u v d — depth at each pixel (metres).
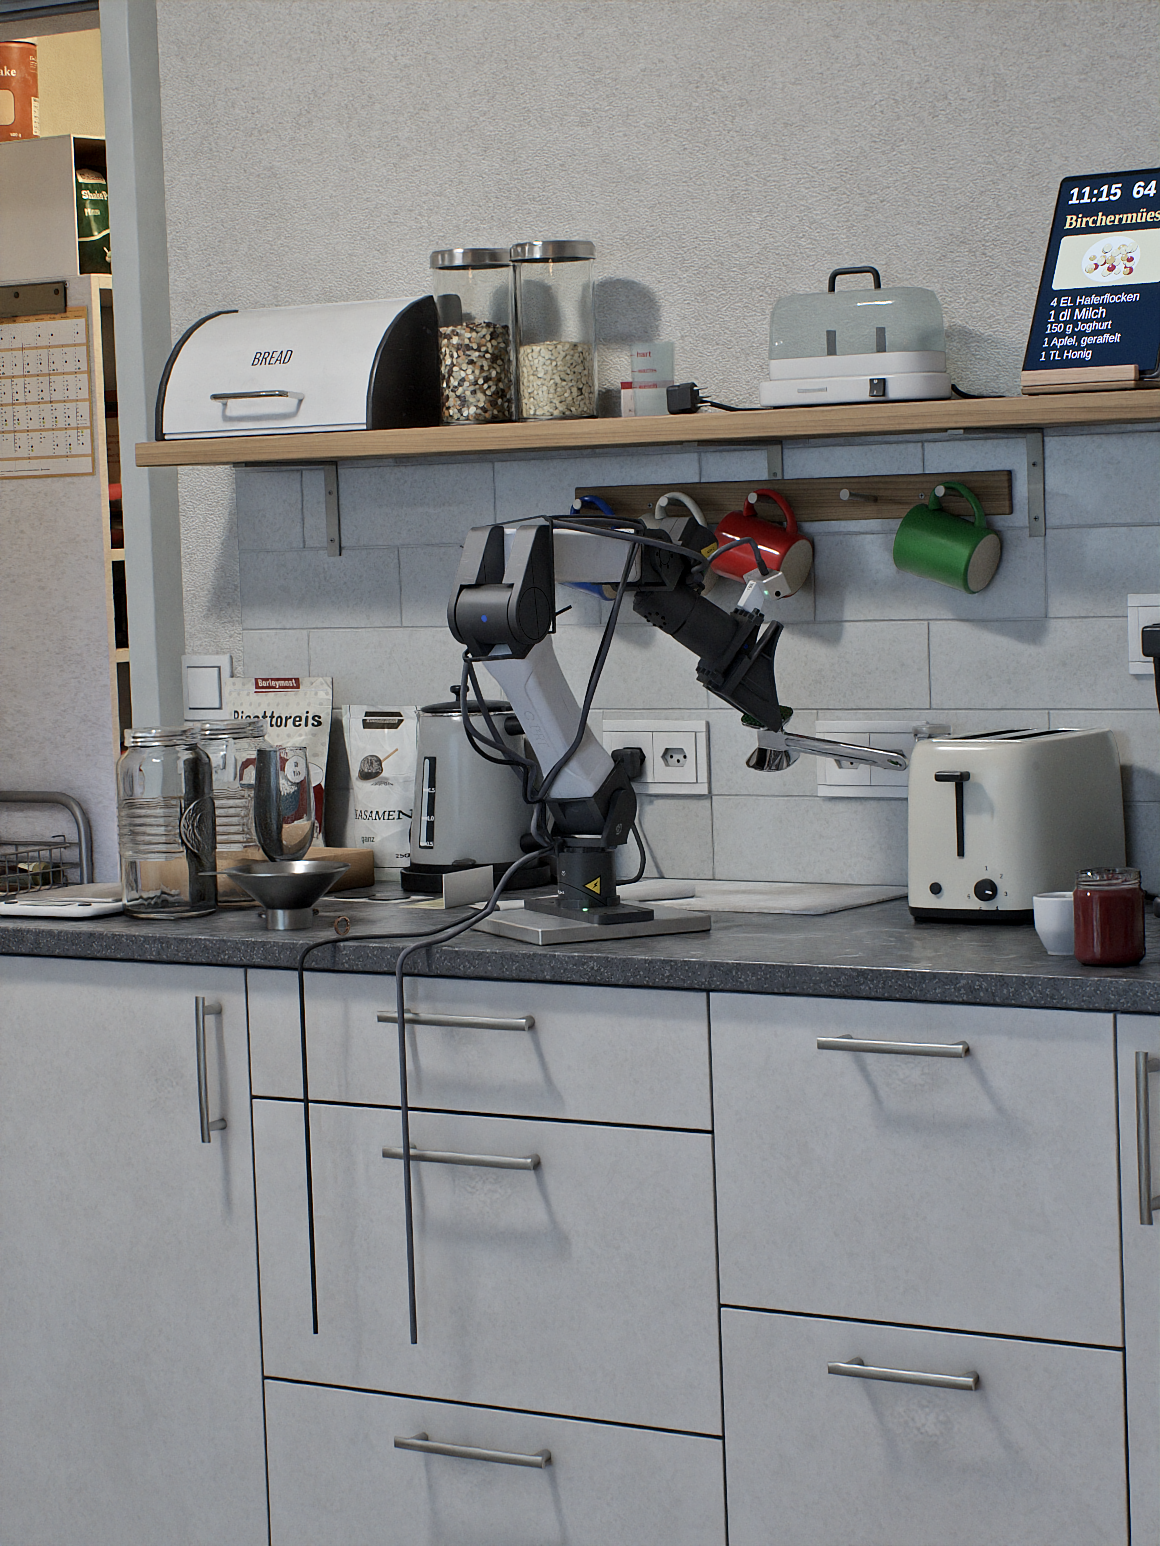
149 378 4.856
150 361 4.857
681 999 3.768
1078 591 4.163
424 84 4.627
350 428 4.469
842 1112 3.671
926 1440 3.646
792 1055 3.698
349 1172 4.030
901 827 4.316
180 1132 4.163
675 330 4.447
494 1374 3.940
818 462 4.340
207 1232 4.152
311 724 4.711
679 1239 3.793
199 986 4.130
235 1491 4.158
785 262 4.353
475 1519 3.970
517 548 3.864
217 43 4.807
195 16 4.824
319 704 4.711
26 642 5.996
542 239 4.545
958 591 4.249
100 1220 4.241
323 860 4.504
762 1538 3.764
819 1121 3.687
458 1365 3.966
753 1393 3.756
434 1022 3.907
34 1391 4.321
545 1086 3.873
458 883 4.312
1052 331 4.017
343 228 4.716
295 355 4.538
